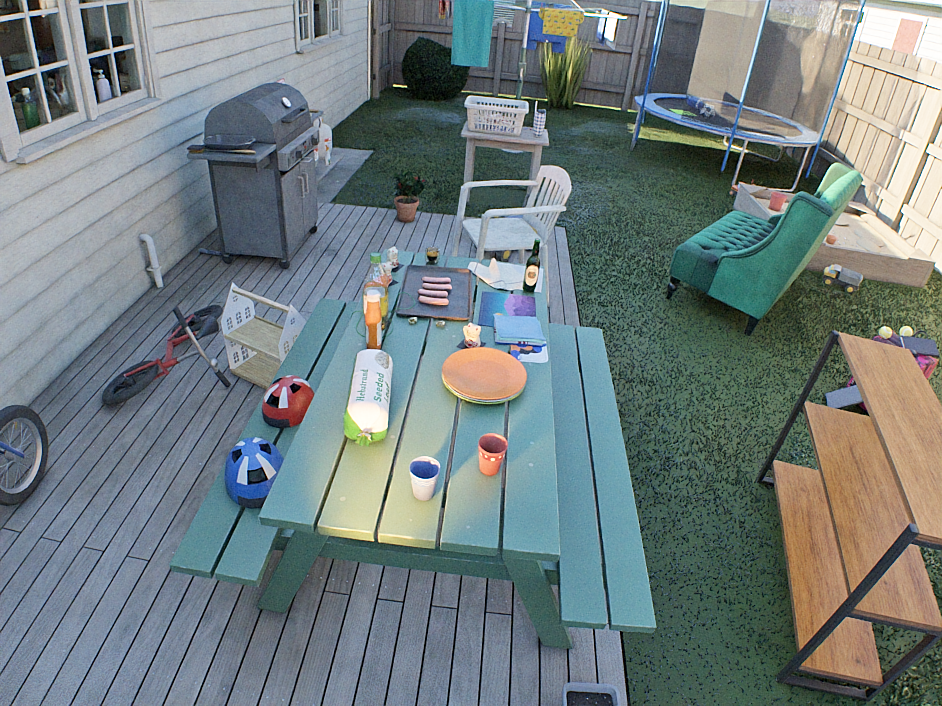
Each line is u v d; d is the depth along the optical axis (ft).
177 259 12.418
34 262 8.085
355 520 4.353
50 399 8.433
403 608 6.236
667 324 11.851
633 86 30.251
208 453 7.878
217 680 5.330
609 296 12.651
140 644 5.519
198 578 6.260
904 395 5.685
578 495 5.980
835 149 22.089
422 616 6.168
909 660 4.923
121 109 9.623
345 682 5.476
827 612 5.924
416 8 28.863
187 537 5.124
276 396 6.383
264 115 10.565
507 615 6.256
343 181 17.517
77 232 9.001
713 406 9.646
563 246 14.690
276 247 12.184
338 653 5.724
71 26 7.986
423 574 6.616
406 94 29.643
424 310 6.983
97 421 8.156
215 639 5.686
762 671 5.794
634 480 8.120
